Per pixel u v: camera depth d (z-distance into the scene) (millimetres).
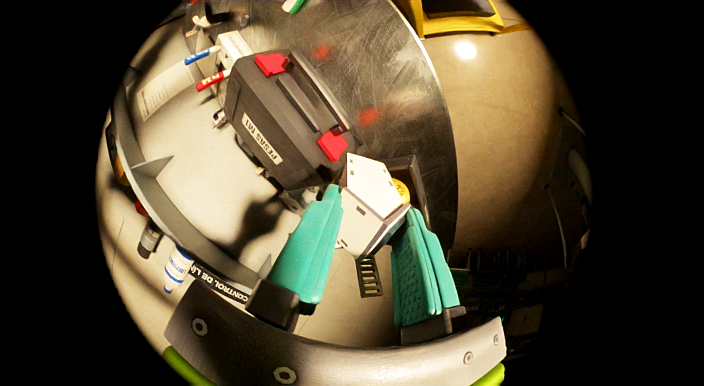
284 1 69
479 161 836
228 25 104
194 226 326
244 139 241
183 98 244
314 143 193
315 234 51
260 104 149
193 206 334
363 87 186
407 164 222
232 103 167
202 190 367
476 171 908
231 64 163
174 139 255
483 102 535
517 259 1078
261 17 103
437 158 213
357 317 1056
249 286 308
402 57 125
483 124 636
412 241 63
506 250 1180
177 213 253
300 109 169
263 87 137
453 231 318
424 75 131
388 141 240
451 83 590
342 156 232
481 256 1614
